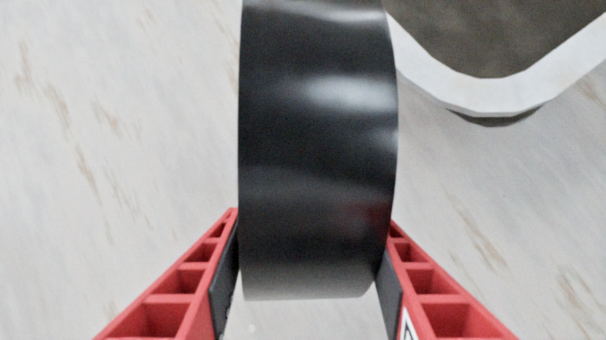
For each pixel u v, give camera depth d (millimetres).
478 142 310
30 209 293
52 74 334
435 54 339
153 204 294
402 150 308
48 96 327
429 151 307
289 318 265
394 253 96
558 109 319
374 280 112
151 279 275
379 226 94
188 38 346
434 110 320
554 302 268
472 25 349
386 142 89
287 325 264
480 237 284
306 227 92
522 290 271
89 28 351
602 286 271
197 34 348
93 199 295
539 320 264
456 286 83
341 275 104
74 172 303
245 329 263
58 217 291
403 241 102
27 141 312
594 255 279
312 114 87
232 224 112
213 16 355
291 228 92
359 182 89
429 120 317
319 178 88
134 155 308
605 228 285
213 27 350
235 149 309
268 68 87
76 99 326
